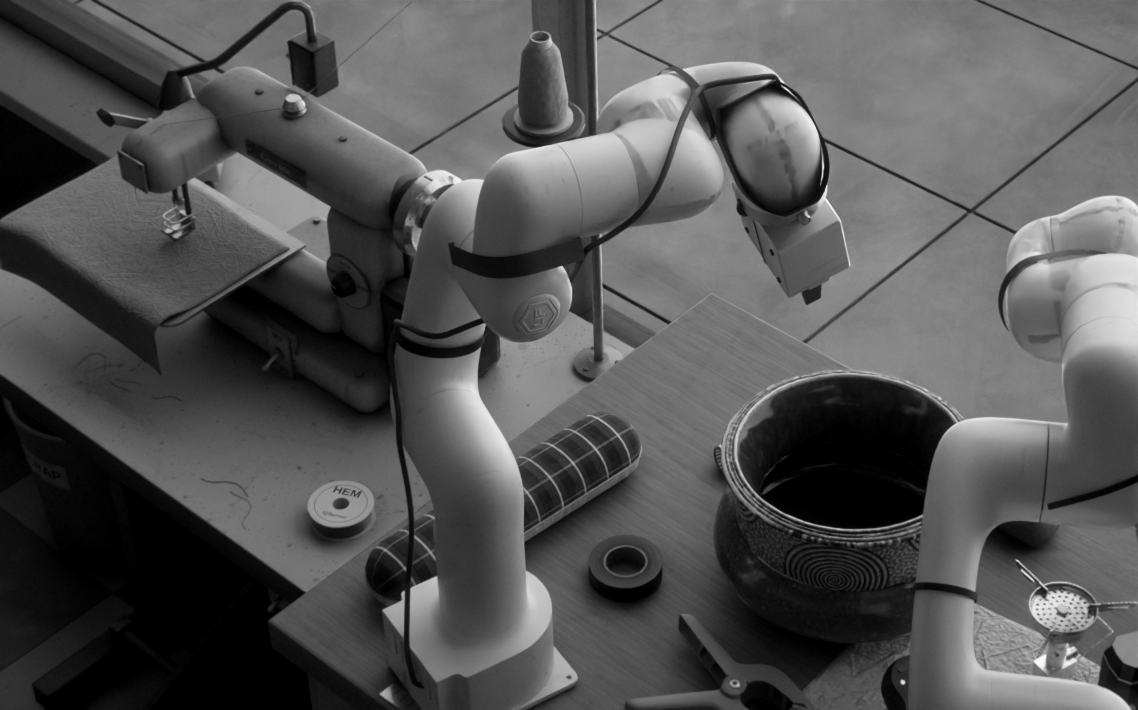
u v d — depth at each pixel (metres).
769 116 1.898
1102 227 1.946
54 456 3.316
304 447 2.595
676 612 2.213
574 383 2.681
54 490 3.381
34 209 2.740
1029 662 2.164
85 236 2.701
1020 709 1.755
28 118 3.370
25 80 3.411
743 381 2.473
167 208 2.744
